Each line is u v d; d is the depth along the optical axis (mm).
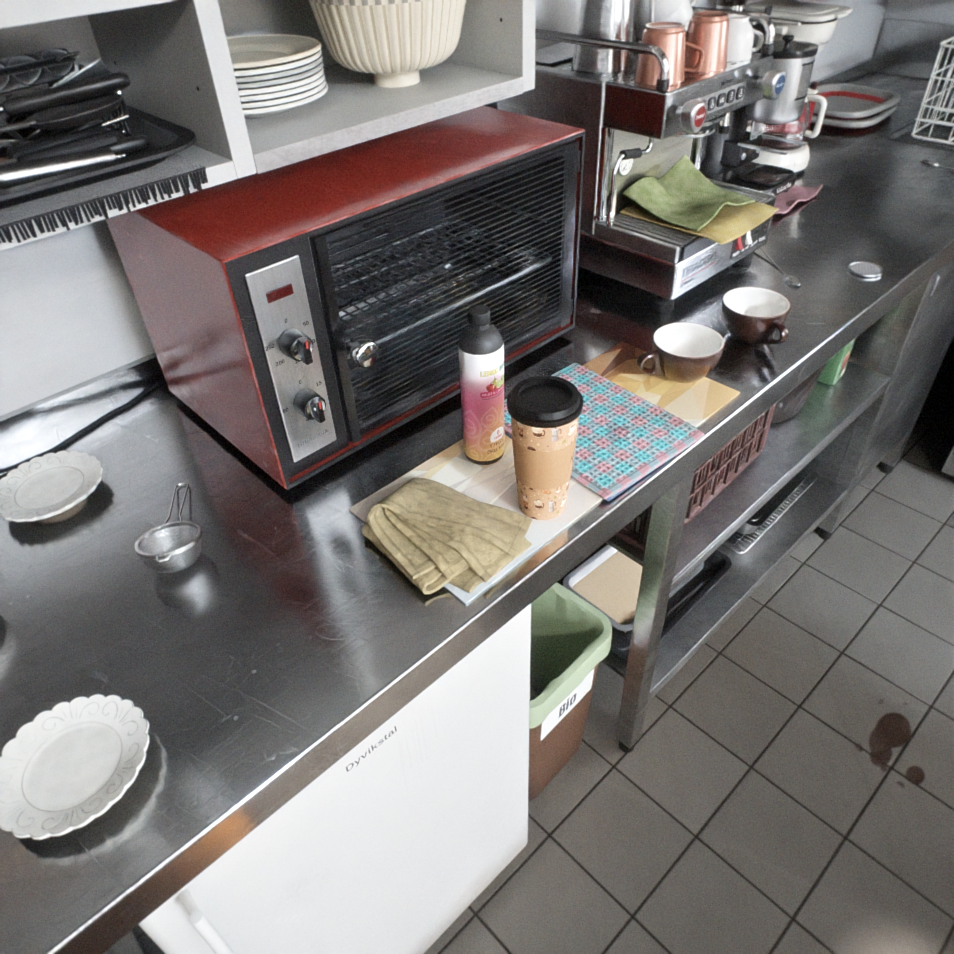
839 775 1535
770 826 1462
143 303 977
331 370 884
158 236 813
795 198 1583
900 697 1665
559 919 1353
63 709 675
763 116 1471
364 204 814
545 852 1443
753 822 1470
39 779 632
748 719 1640
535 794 1498
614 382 1079
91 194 707
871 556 1990
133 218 845
